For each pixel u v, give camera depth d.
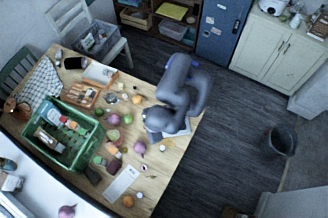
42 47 1.607
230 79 2.230
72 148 1.141
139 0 2.113
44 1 1.391
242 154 1.852
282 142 1.867
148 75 2.257
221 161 1.828
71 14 1.657
